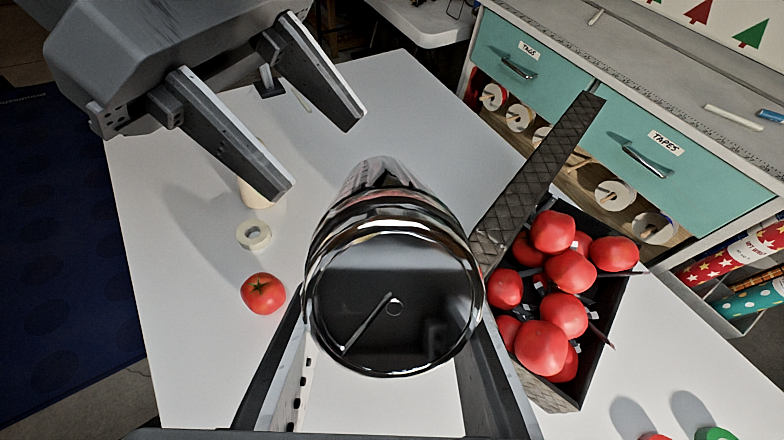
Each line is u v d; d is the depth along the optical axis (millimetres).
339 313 87
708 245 648
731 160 555
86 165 1489
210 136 133
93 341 1089
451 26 1017
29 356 1044
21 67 1865
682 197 646
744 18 667
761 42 662
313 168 643
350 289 85
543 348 356
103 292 1173
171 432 53
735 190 572
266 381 74
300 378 89
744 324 744
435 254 83
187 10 114
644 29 796
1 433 938
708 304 782
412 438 54
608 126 709
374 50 1862
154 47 105
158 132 662
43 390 1003
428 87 833
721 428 422
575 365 408
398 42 1949
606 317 443
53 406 984
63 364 1047
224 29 126
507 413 70
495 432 70
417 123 748
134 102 129
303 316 86
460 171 672
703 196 615
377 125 732
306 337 94
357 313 88
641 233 782
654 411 445
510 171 685
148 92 119
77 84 105
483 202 630
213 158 635
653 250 886
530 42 781
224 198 584
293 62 166
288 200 593
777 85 696
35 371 1028
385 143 701
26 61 1899
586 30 769
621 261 460
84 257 1238
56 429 954
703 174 601
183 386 414
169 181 595
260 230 531
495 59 888
